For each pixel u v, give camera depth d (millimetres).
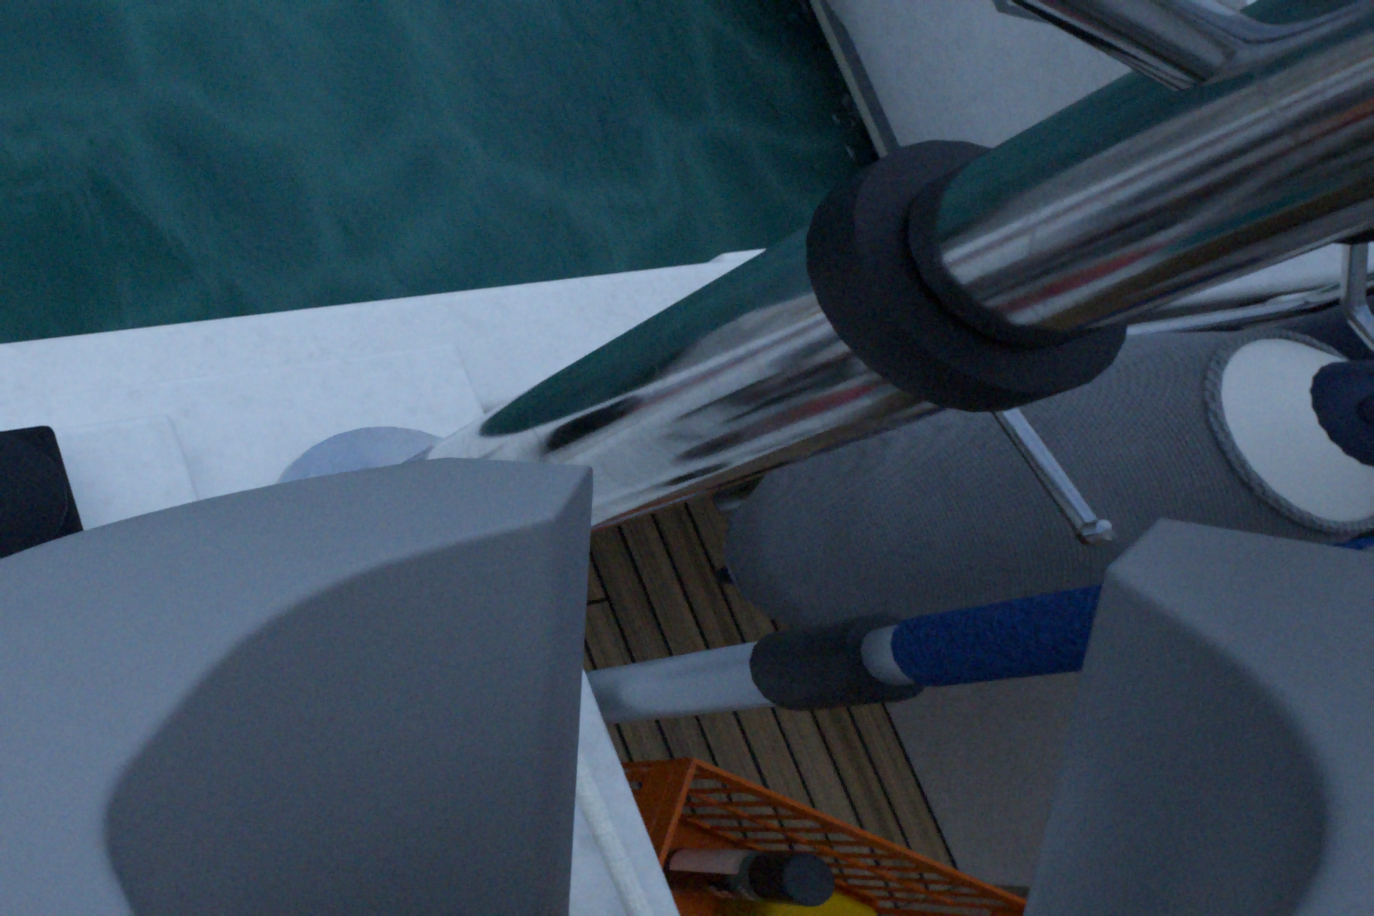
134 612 59
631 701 556
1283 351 679
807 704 465
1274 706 50
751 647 493
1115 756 66
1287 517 659
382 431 569
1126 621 66
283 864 64
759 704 493
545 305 853
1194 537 81
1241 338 687
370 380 586
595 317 862
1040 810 1398
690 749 1469
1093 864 68
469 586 74
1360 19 190
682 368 328
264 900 63
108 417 542
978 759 1458
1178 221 222
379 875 75
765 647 477
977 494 765
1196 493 672
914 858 1222
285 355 782
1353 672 53
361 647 67
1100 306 248
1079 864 70
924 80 2851
